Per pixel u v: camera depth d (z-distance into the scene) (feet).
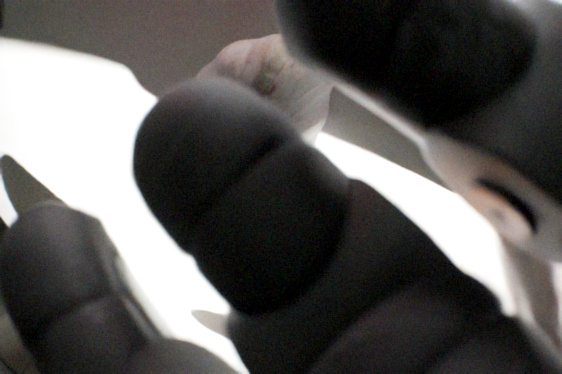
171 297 0.998
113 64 0.552
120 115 0.623
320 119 0.397
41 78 0.641
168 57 0.511
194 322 1.050
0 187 1.191
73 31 0.528
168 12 0.459
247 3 0.420
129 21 0.485
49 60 0.597
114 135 0.663
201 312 0.984
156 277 0.955
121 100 0.599
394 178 0.514
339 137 0.506
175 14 0.458
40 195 0.993
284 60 0.345
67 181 0.850
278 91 0.353
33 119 0.751
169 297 1.004
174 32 0.479
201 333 1.087
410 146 0.474
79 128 0.693
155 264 0.909
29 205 1.102
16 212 1.246
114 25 0.498
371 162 0.512
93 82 0.594
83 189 0.835
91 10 0.487
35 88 0.671
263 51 0.347
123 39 0.512
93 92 0.611
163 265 0.895
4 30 0.582
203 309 0.966
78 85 0.613
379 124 0.471
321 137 0.516
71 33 0.532
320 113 0.393
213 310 0.947
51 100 0.674
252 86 0.350
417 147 0.470
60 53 0.574
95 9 0.484
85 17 0.500
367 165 0.518
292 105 0.364
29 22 0.542
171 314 1.082
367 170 0.523
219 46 0.475
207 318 0.995
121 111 0.616
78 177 0.812
